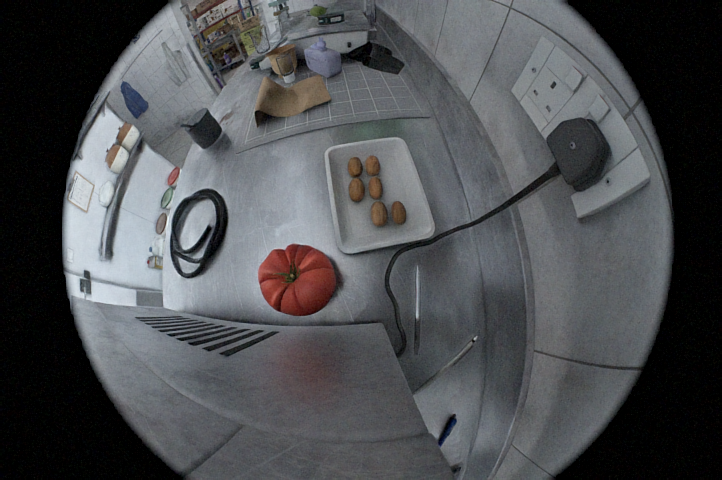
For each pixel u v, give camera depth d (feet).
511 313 0.618
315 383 0.256
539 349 0.461
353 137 1.095
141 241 2.730
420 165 1.044
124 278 1.852
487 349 0.762
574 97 0.169
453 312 0.839
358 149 1.020
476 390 0.710
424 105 1.183
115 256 1.594
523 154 0.553
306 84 1.173
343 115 1.140
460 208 0.977
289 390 0.222
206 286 0.853
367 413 0.170
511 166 0.646
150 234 3.140
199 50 2.556
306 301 0.668
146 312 0.445
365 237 0.923
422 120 1.147
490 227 0.783
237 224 0.951
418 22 0.935
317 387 0.242
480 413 0.657
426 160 1.054
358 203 0.970
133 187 2.280
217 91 4.820
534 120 0.354
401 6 1.043
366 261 0.905
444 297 0.859
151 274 3.023
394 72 1.311
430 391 0.728
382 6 1.605
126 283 1.899
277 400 0.186
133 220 2.394
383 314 0.841
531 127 0.463
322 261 0.732
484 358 0.764
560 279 0.421
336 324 0.828
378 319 0.835
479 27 0.420
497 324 0.710
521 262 0.579
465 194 0.984
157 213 3.461
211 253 0.879
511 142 0.605
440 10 0.583
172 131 5.295
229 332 0.536
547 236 0.492
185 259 0.856
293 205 0.977
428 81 1.099
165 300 0.802
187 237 0.929
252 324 0.735
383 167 1.026
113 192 1.320
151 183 3.064
